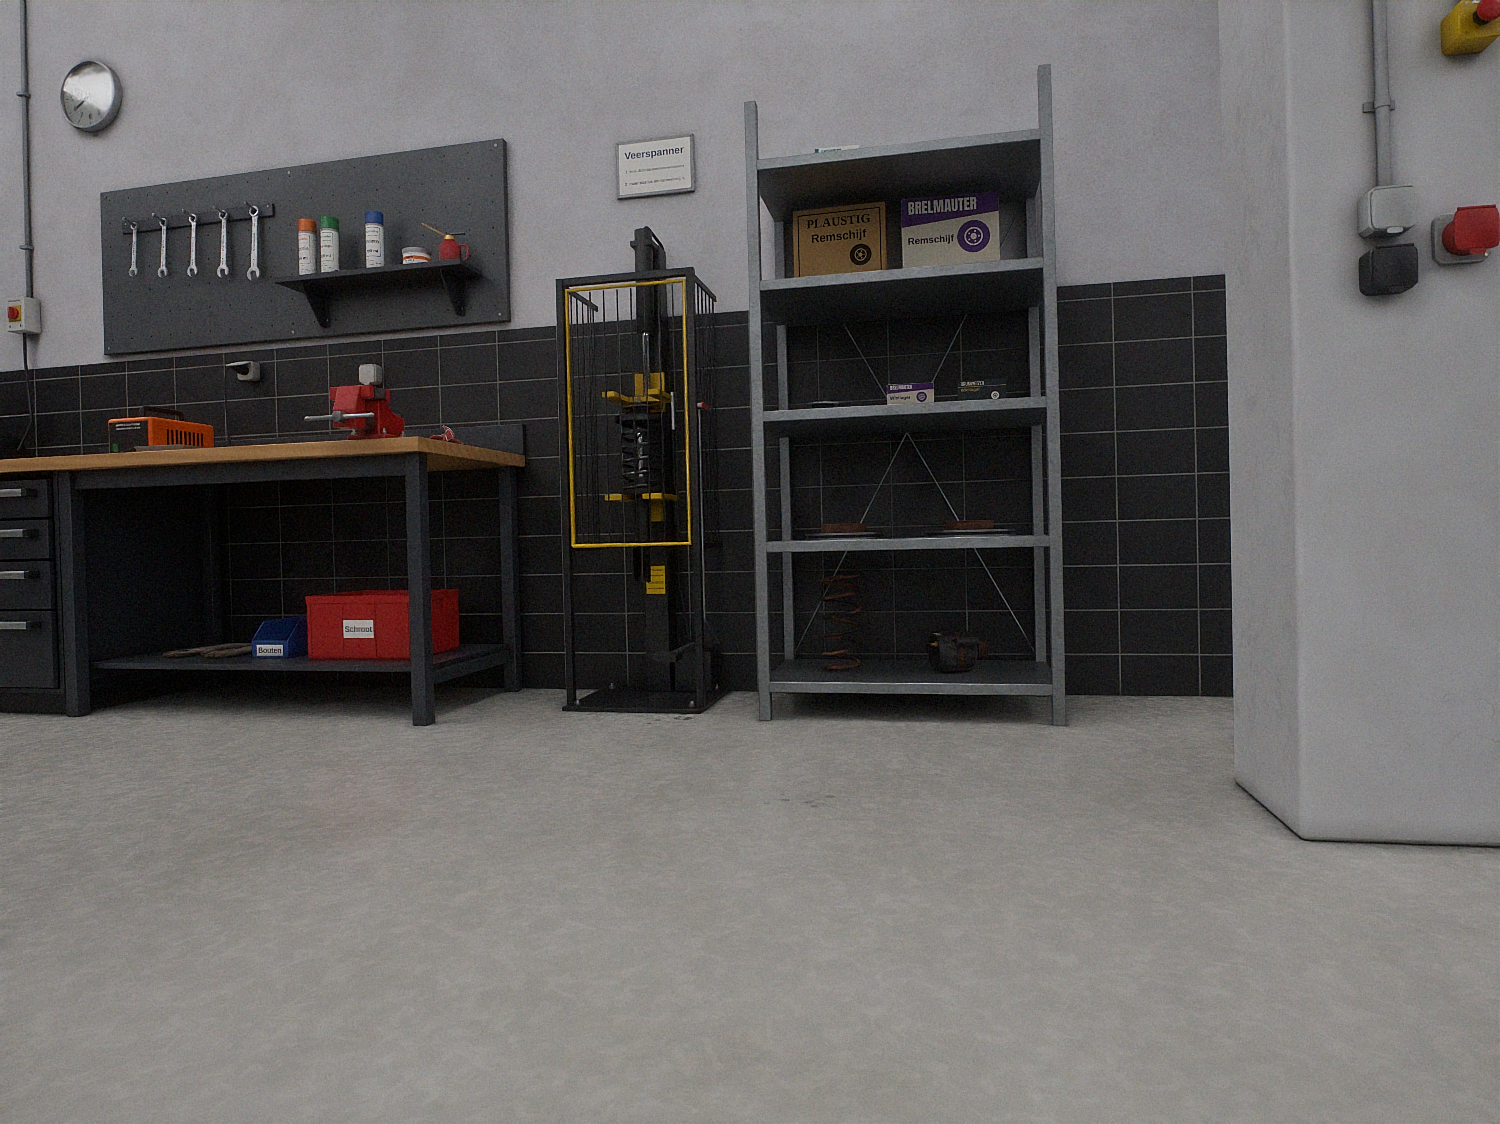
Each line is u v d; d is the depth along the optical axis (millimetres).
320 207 3549
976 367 3055
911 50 3089
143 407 3339
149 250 3723
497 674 3447
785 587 3170
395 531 3528
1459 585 1509
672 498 3071
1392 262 1479
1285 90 1559
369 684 3564
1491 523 1497
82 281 3834
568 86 3353
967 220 2858
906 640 3120
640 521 3032
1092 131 2971
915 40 3085
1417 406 1518
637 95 3298
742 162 3220
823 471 3170
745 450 3228
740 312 3223
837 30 3141
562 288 2965
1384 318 1526
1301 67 1545
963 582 3076
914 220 2887
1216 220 2896
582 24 3338
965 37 3050
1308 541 1557
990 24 3032
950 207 2867
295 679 3635
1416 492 1520
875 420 2743
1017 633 3042
